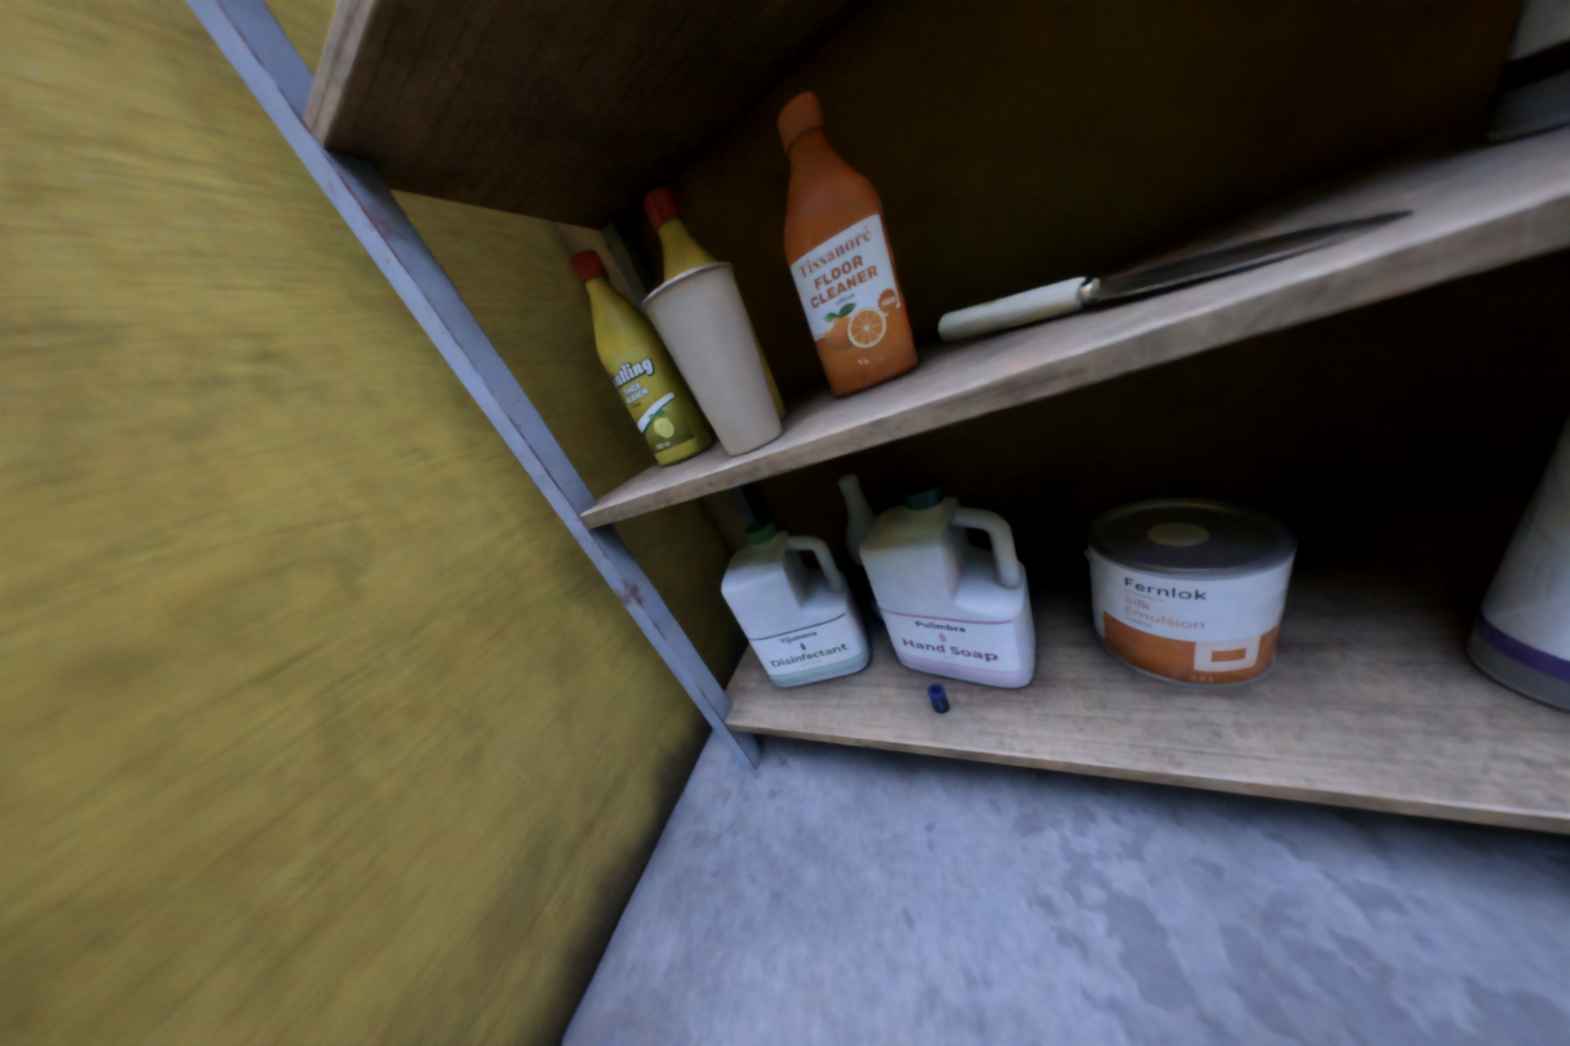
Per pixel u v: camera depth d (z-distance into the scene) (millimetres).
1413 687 328
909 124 455
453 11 263
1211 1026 304
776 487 803
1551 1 199
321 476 370
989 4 390
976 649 456
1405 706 321
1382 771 295
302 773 328
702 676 585
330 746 344
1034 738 412
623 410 729
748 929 476
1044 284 488
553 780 500
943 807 504
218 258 340
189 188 333
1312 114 359
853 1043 367
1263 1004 303
